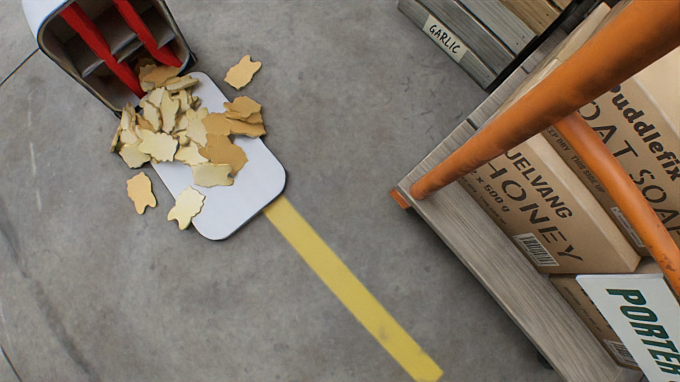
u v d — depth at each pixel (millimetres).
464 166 328
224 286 690
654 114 220
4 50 790
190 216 689
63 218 700
